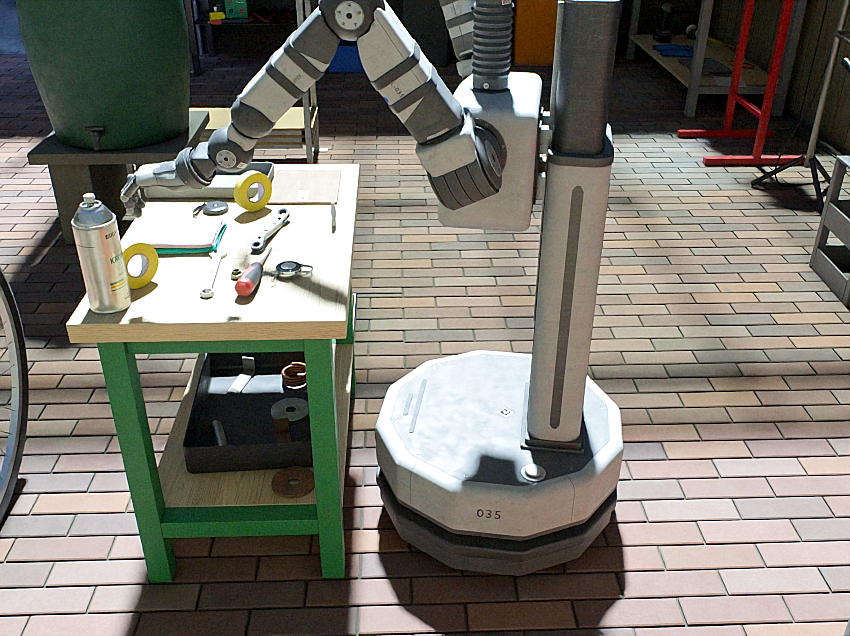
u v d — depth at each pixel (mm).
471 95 1422
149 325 1370
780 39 3587
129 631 1598
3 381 2316
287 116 3745
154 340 1384
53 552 1771
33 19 2668
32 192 3517
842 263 2959
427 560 1758
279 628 1606
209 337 1386
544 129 1428
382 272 2903
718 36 5512
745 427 2158
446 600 1668
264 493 1696
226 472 1750
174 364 2396
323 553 1678
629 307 2699
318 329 1387
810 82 4305
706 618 1632
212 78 5140
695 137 4205
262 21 5144
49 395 2260
